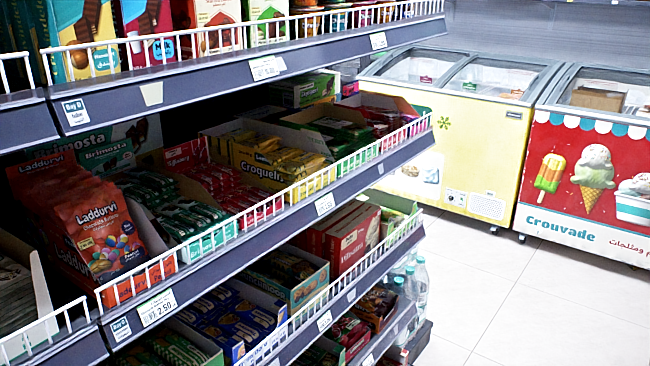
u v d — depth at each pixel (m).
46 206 0.713
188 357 0.886
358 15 1.008
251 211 0.876
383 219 1.418
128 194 0.854
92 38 0.551
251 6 0.739
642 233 2.397
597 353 2.045
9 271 0.582
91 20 0.545
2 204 0.913
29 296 0.593
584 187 2.485
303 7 0.864
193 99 0.645
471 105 2.689
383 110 1.287
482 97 2.635
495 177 2.745
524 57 3.050
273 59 0.764
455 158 2.851
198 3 0.654
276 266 1.158
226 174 0.956
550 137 2.501
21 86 0.562
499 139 2.660
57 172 0.777
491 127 2.664
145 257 0.752
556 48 3.020
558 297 2.382
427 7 3.409
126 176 0.941
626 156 2.327
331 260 1.197
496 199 2.780
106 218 0.716
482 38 3.260
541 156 2.559
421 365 1.980
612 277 2.534
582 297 2.383
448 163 2.888
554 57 3.043
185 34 0.677
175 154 0.953
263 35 0.772
